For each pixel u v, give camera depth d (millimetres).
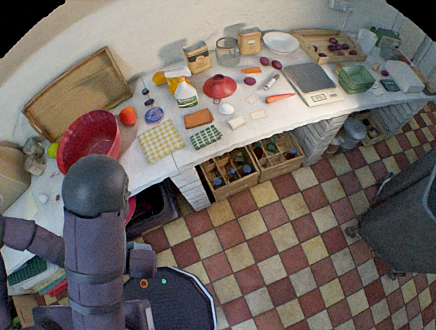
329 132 1133
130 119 849
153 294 1353
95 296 311
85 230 280
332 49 846
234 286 1585
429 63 1164
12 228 414
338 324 1521
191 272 1608
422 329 1457
